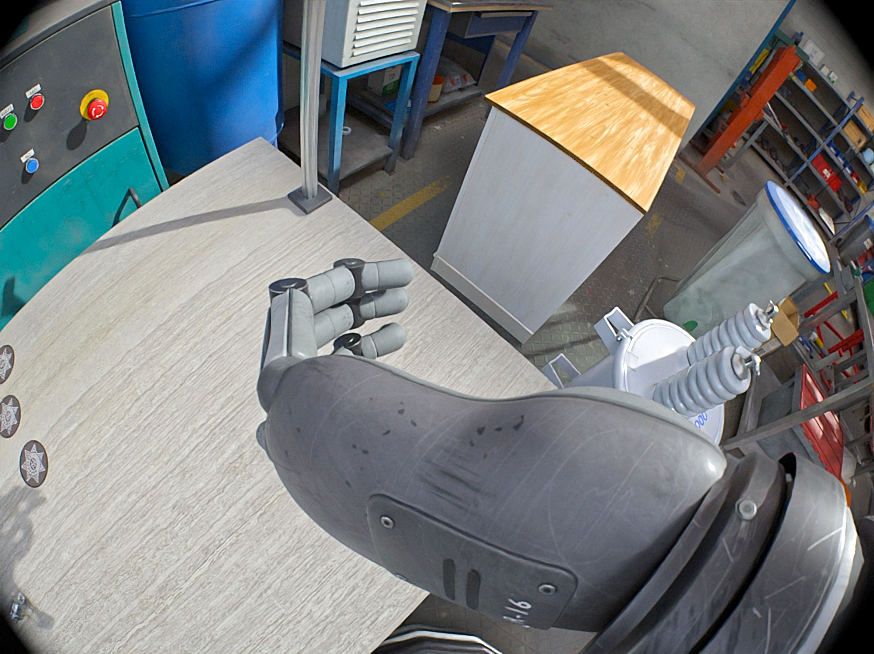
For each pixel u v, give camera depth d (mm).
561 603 50
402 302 182
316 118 499
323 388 75
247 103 905
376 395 72
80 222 566
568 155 831
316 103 474
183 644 307
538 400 62
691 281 1683
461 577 60
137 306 494
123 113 496
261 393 87
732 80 1814
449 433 64
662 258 1922
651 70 2241
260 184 647
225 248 573
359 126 1627
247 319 530
